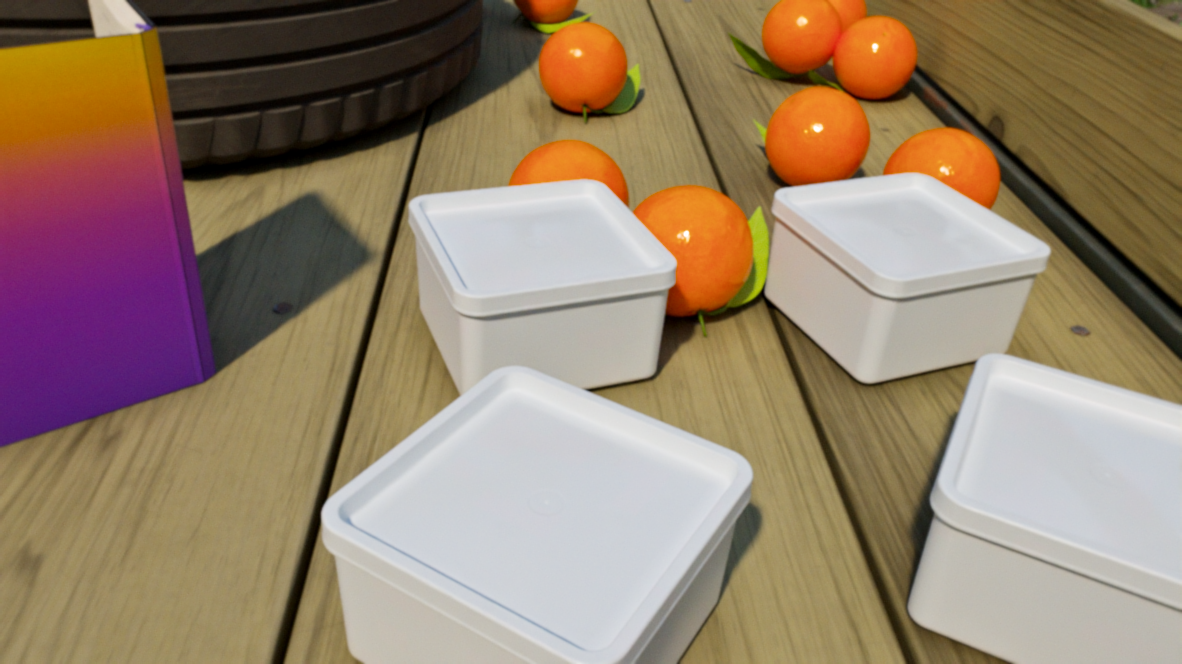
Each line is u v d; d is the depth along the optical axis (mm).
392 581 311
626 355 507
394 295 589
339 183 721
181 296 472
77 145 411
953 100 945
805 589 407
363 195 706
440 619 312
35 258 421
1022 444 393
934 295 512
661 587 306
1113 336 602
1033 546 342
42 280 427
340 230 657
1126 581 331
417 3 760
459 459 364
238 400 492
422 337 552
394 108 778
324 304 575
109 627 368
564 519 339
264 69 680
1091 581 341
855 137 717
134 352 470
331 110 729
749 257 558
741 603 398
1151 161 627
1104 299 642
